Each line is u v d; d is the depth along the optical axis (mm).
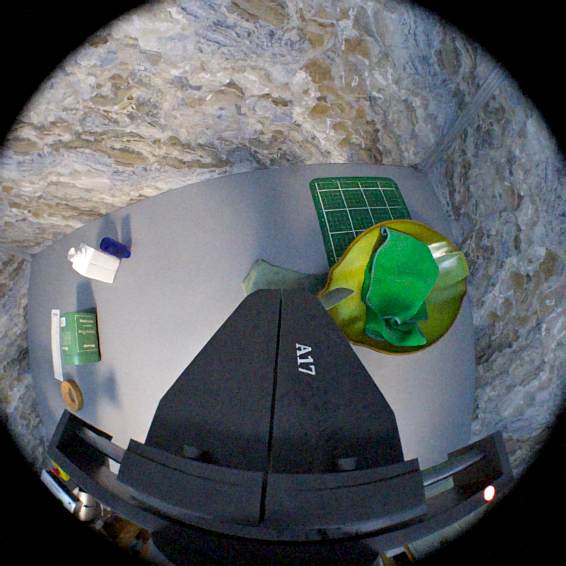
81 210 323
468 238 310
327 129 293
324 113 256
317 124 281
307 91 211
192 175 361
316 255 350
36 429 204
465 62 85
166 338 324
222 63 147
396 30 85
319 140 321
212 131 265
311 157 369
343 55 144
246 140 302
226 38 111
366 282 308
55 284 348
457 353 307
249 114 246
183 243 358
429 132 270
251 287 328
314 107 243
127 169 280
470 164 243
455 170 291
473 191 262
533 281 155
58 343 314
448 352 308
